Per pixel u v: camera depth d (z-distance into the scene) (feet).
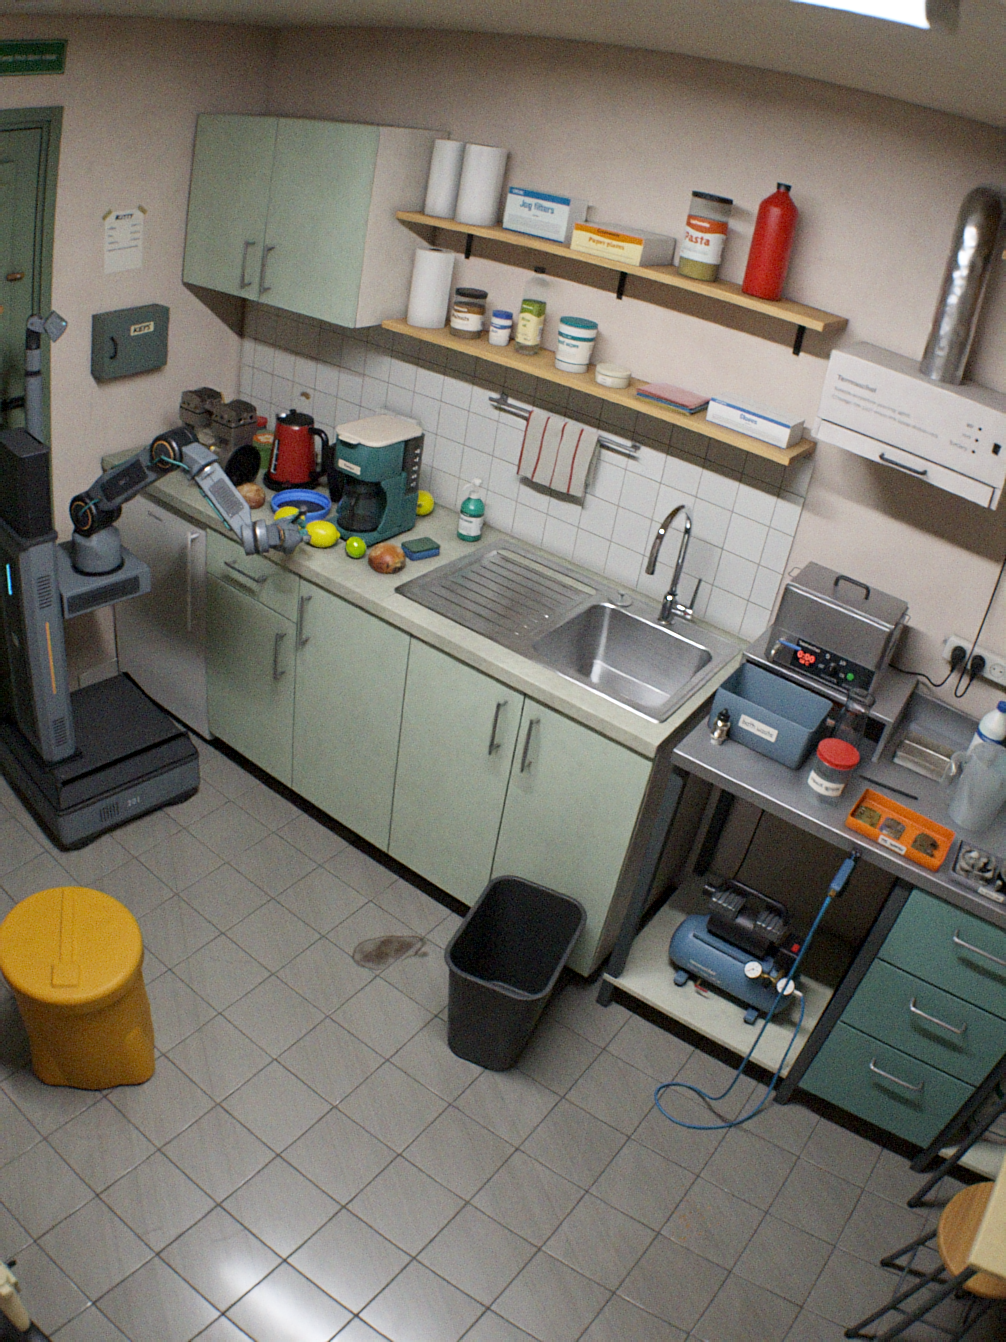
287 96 9.324
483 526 9.670
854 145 6.470
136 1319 4.941
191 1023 7.379
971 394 6.110
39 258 8.131
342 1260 5.771
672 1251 6.191
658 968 8.302
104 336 8.960
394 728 8.495
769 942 7.579
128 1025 6.464
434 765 8.360
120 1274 5.221
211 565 9.282
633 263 7.209
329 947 8.448
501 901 7.998
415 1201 6.334
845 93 6.338
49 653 8.031
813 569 7.375
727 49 5.929
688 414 7.483
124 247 8.933
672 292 7.802
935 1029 6.365
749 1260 6.146
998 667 7.119
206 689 10.151
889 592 7.606
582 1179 6.716
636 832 7.451
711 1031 7.721
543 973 8.182
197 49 8.403
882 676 7.347
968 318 6.012
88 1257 5.261
